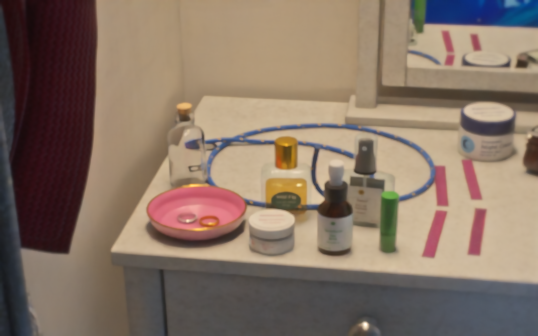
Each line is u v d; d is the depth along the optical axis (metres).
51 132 0.749
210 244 1.058
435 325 1.047
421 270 1.009
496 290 1.001
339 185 1.007
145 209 1.126
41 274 0.955
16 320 0.470
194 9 1.375
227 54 1.400
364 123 1.314
